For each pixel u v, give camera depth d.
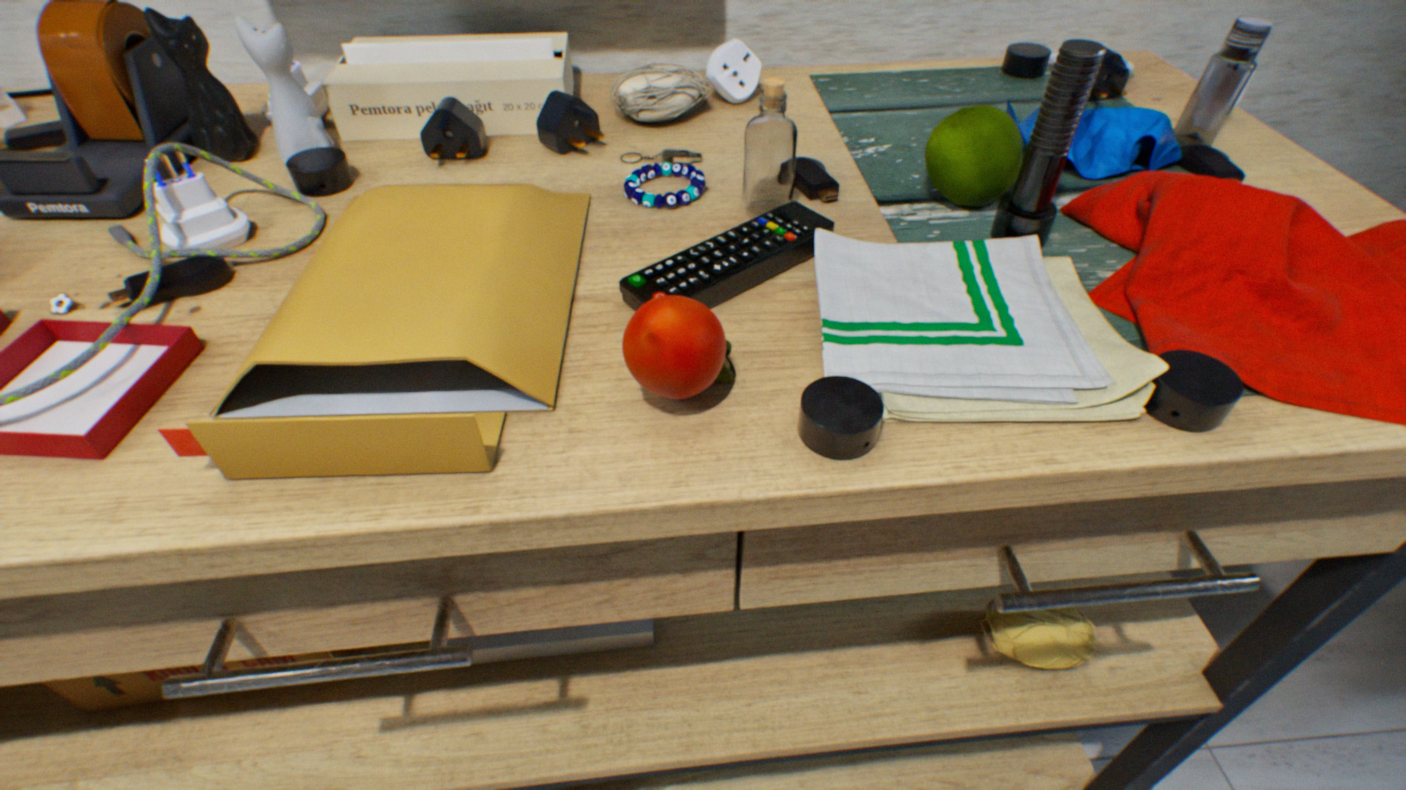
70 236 0.551
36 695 0.737
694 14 0.770
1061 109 0.472
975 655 0.765
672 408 0.422
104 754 0.697
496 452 0.397
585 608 0.487
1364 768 1.136
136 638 0.454
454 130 0.627
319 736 0.706
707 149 0.662
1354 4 0.841
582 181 0.618
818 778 1.013
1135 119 0.611
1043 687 0.741
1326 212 0.579
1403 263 0.504
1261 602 1.336
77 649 0.455
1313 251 0.483
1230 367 0.427
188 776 0.682
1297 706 1.202
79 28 0.570
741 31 0.786
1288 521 0.503
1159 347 0.437
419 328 0.407
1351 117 0.939
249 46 0.573
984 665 0.757
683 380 0.378
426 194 0.515
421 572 0.439
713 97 0.747
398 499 0.374
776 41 0.797
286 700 0.731
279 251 0.526
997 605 0.463
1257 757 1.144
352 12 0.736
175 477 0.384
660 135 0.683
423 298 0.429
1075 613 0.801
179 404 0.423
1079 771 1.023
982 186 0.549
